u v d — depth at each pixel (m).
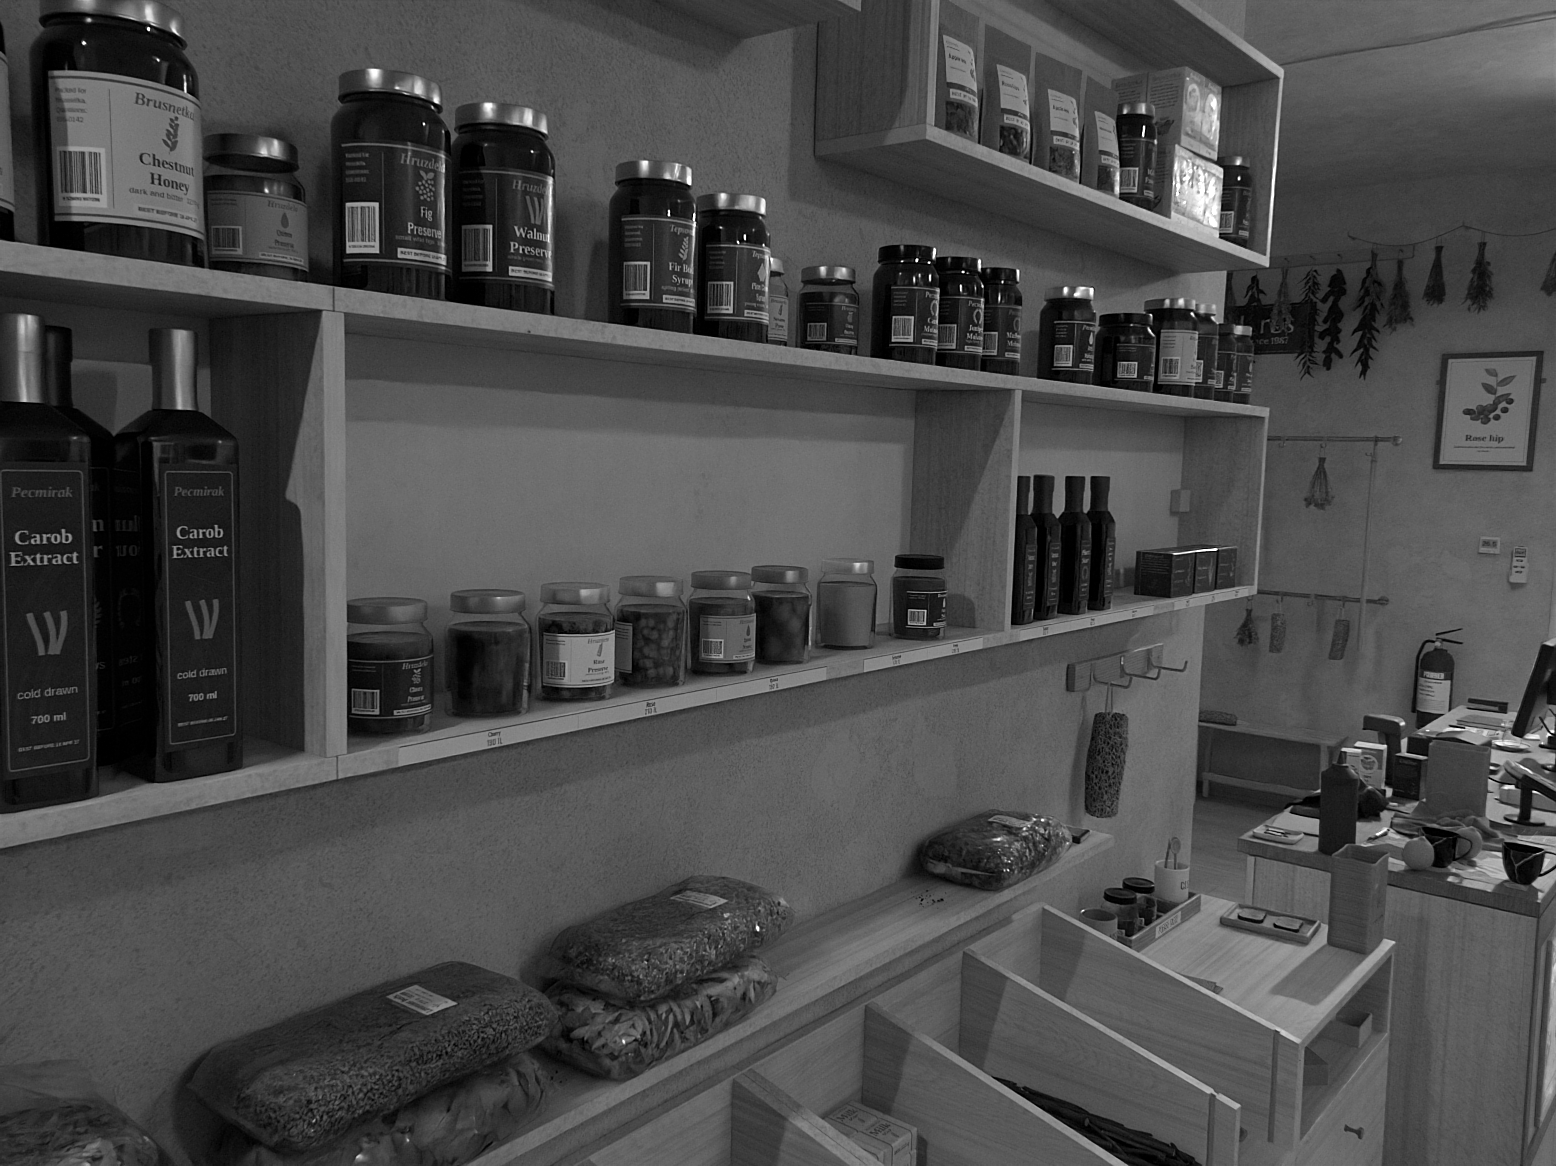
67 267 0.810
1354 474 6.583
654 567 1.467
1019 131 1.760
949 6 1.646
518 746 1.343
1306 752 6.812
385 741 1.038
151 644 0.888
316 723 0.984
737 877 1.644
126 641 0.909
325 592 0.966
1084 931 2.237
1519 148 5.697
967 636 1.733
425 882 1.266
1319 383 6.662
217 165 0.993
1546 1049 2.915
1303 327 6.627
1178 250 2.302
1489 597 6.242
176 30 0.877
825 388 1.689
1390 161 5.960
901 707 1.913
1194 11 2.105
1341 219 6.555
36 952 0.993
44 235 0.855
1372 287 6.387
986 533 1.800
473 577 1.269
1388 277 6.435
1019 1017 2.016
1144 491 2.516
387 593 1.194
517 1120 1.203
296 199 0.982
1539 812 3.458
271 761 0.965
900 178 1.757
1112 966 2.209
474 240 1.090
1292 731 6.703
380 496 1.180
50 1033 1.006
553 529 1.344
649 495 1.451
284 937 1.152
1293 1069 2.030
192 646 0.902
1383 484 6.502
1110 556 2.079
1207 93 2.200
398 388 1.186
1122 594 2.336
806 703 1.728
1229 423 2.586
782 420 1.625
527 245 1.098
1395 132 5.448
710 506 1.533
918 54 1.536
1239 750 7.031
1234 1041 2.085
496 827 1.329
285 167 1.012
